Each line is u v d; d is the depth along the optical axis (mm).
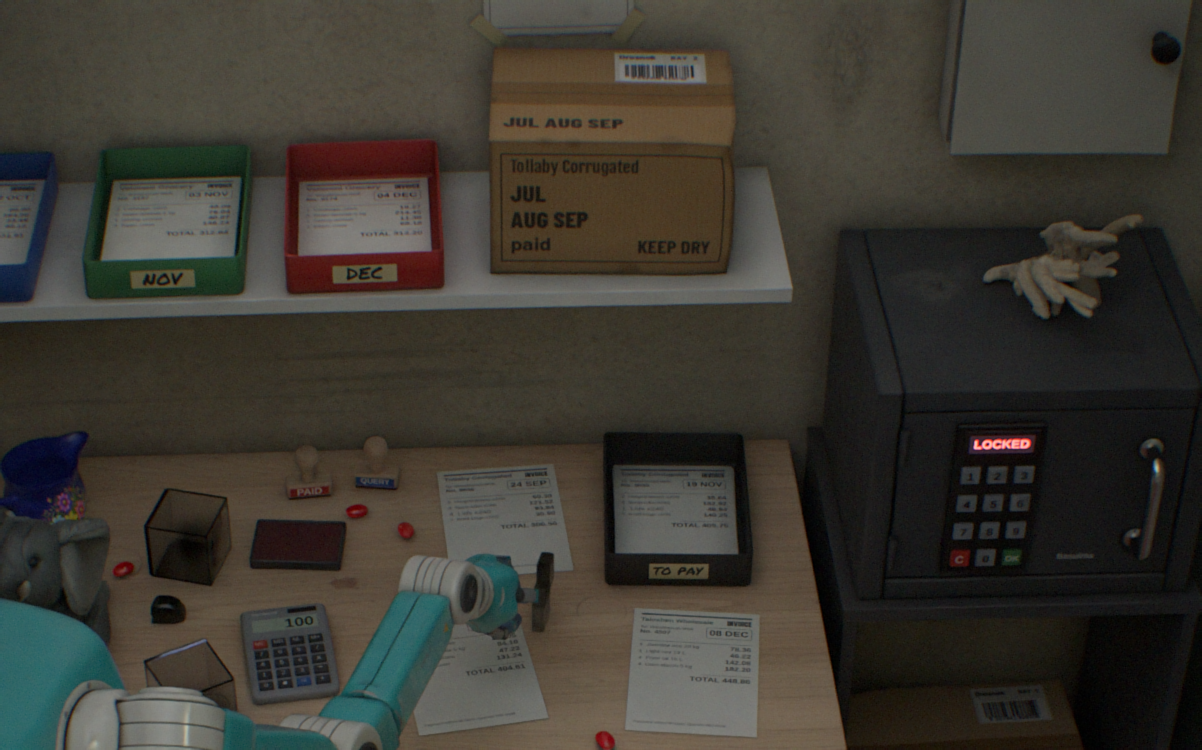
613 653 3034
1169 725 3220
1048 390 2888
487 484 3266
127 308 2857
